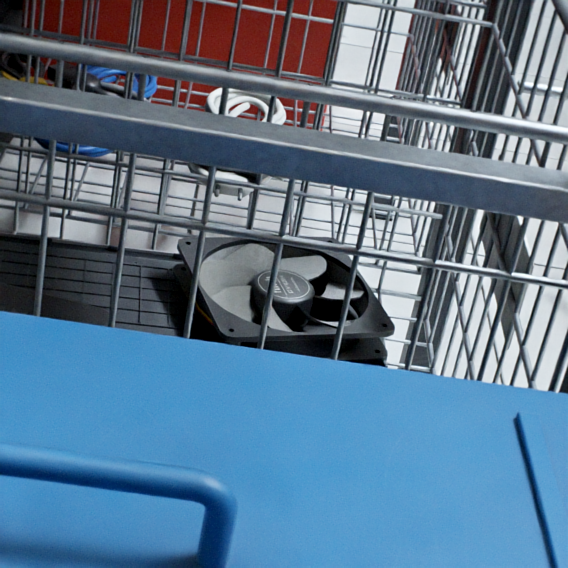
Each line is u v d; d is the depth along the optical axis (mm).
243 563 382
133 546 381
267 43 1369
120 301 906
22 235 948
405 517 413
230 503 367
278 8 1432
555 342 1301
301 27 1442
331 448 437
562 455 456
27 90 549
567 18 719
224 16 1438
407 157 555
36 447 364
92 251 956
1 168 1114
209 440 430
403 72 1379
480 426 462
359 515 410
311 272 943
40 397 434
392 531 406
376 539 401
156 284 933
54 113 542
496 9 927
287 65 1464
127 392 445
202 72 566
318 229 1429
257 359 475
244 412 446
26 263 925
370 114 968
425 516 415
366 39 1979
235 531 394
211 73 566
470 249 1443
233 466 420
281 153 548
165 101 1295
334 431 445
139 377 453
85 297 902
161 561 378
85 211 601
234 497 369
